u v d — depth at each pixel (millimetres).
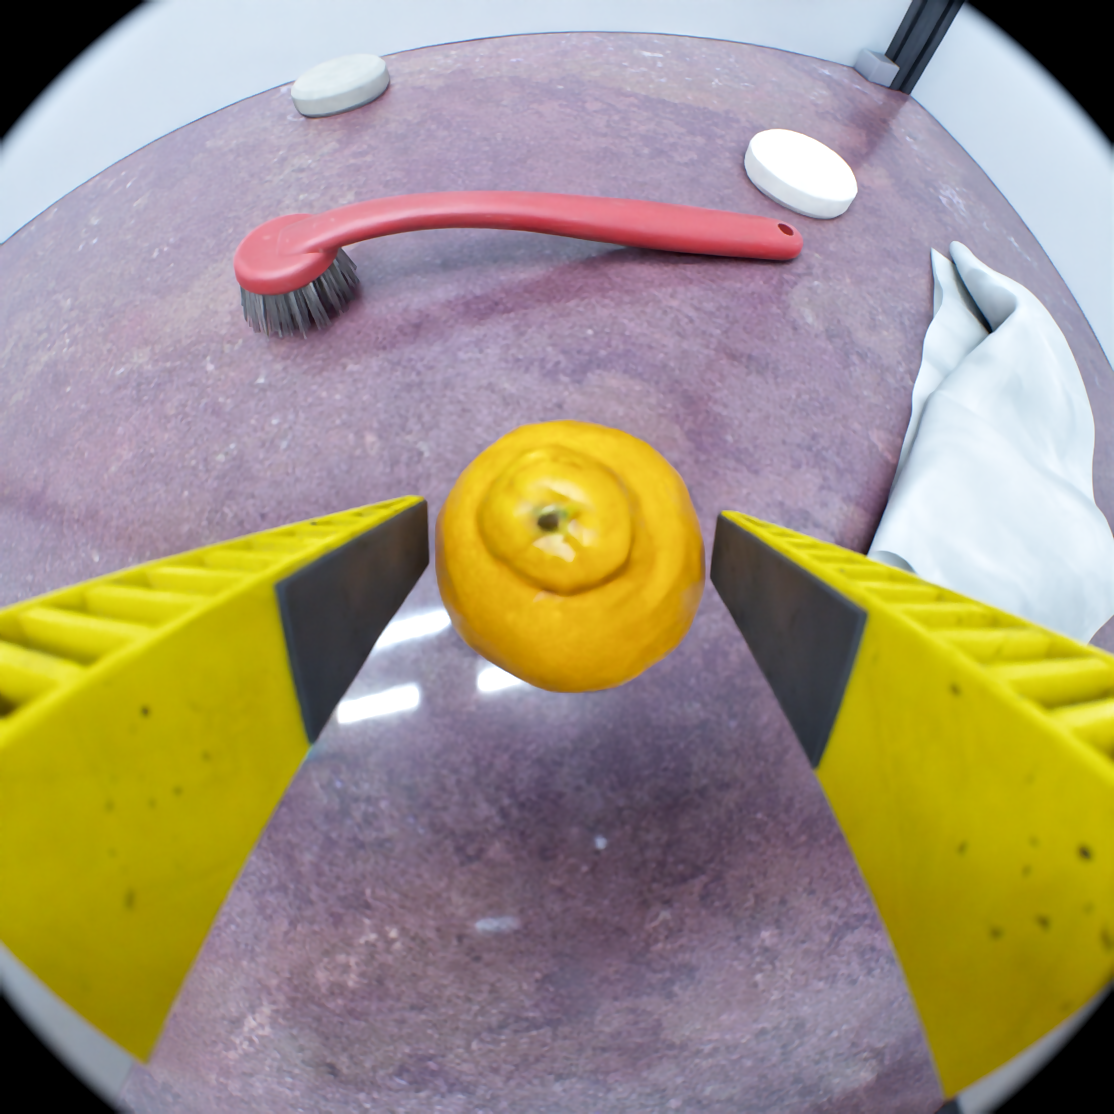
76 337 175
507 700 153
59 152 167
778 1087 123
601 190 197
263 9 155
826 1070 125
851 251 200
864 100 247
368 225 144
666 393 176
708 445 173
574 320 181
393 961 133
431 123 207
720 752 152
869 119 239
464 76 220
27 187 171
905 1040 126
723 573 104
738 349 182
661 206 171
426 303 180
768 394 178
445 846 143
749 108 225
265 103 216
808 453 174
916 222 212
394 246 186
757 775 151
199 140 209
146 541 157
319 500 163
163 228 190
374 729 149
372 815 144
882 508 172
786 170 184
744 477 171
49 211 201
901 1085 119
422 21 208
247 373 172
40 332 176
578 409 173
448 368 174
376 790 146
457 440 169
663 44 242
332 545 67
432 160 199
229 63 184
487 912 139
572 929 139
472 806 146
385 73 204
